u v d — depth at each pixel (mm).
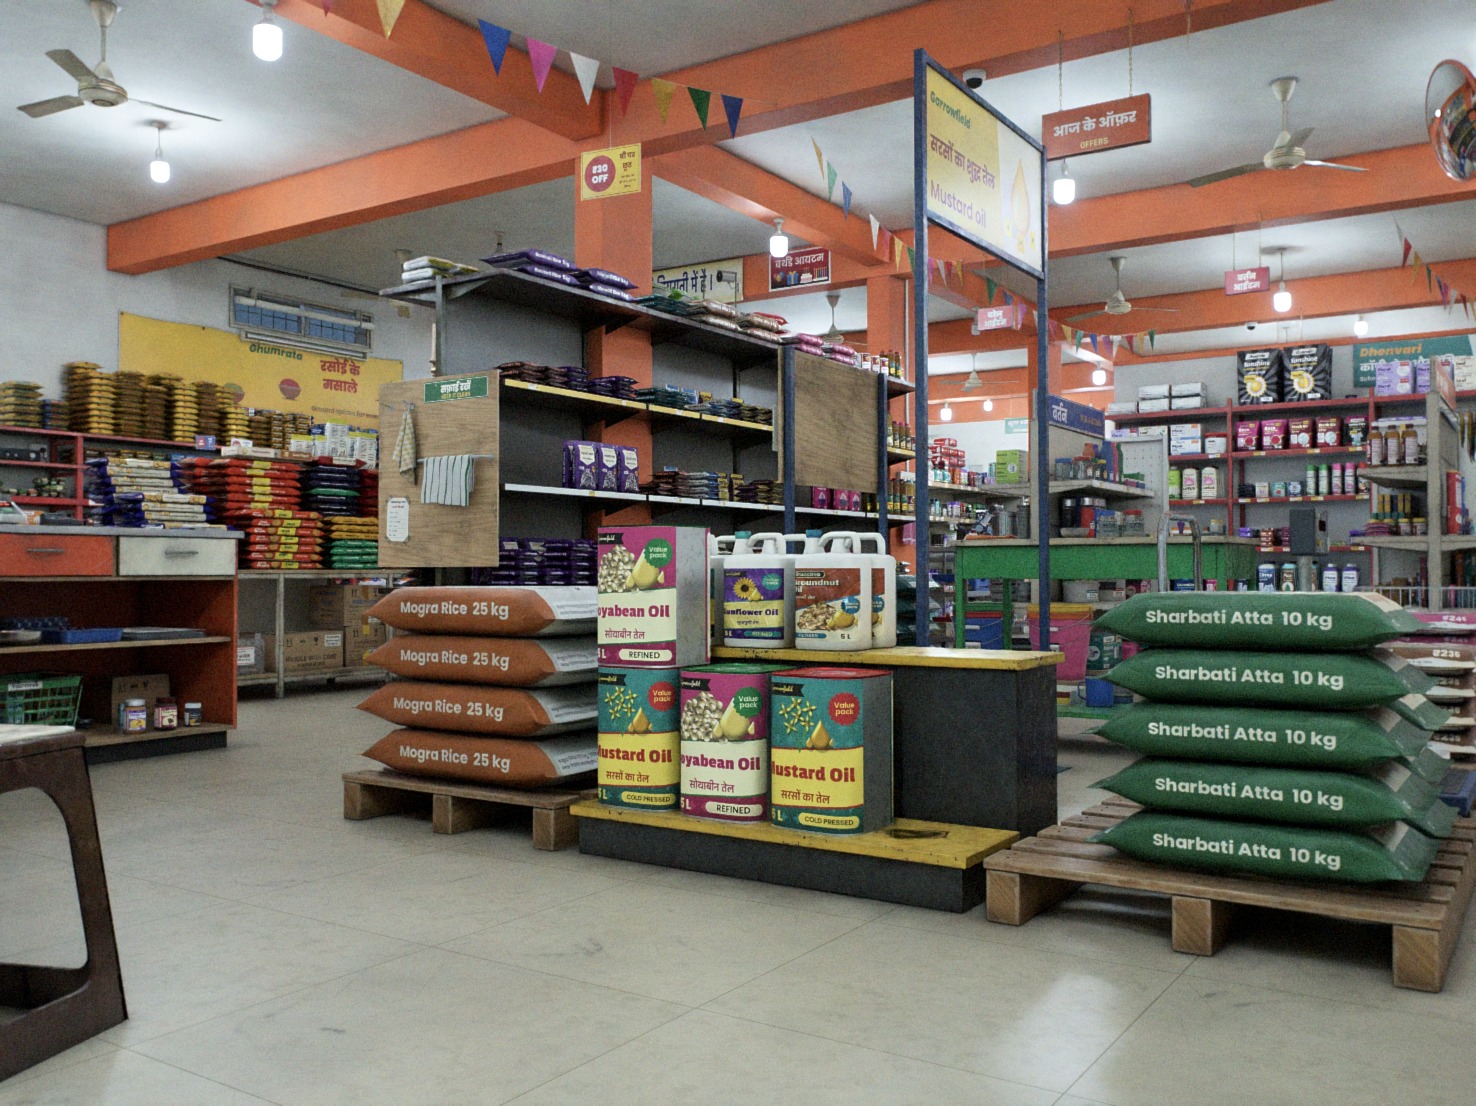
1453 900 2255
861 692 2780
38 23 6058
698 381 7802
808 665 3132
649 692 3050
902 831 2803
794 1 5838
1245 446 8823
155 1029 1931
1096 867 2441
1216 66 6598
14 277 9027
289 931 2456
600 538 3146
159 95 6976
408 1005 2036
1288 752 2272
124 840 3292
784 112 6324
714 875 2903
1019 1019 1968
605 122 6898
